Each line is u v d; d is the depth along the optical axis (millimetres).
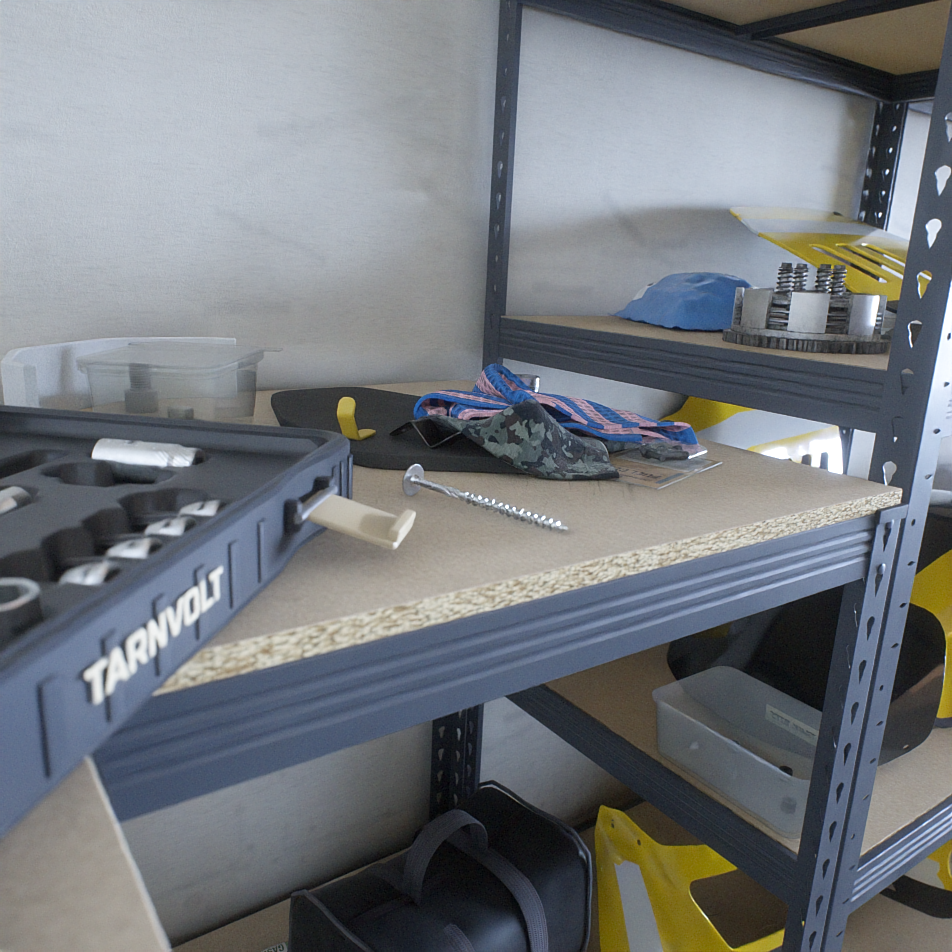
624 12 1117
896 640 711
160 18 814
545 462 619
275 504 390
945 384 657
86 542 371
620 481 620
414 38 971
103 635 257
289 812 1130
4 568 329
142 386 781
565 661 458
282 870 1147
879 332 825
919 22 1166
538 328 1017
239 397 892
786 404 746
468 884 940
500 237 1056
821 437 1561
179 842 1043
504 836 1002
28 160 778
